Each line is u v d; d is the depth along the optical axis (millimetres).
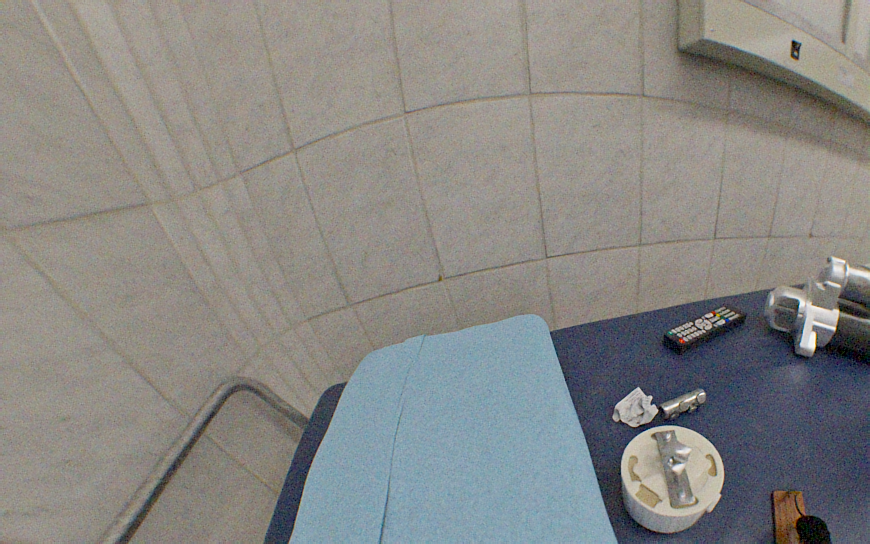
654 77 388
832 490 257
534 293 580
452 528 171
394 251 426
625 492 231
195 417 179
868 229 829
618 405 365
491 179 421
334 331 453
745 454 309
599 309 659
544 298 595
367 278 430
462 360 321
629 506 235
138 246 121
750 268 741
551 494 199
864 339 396
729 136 495
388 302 473
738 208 612
